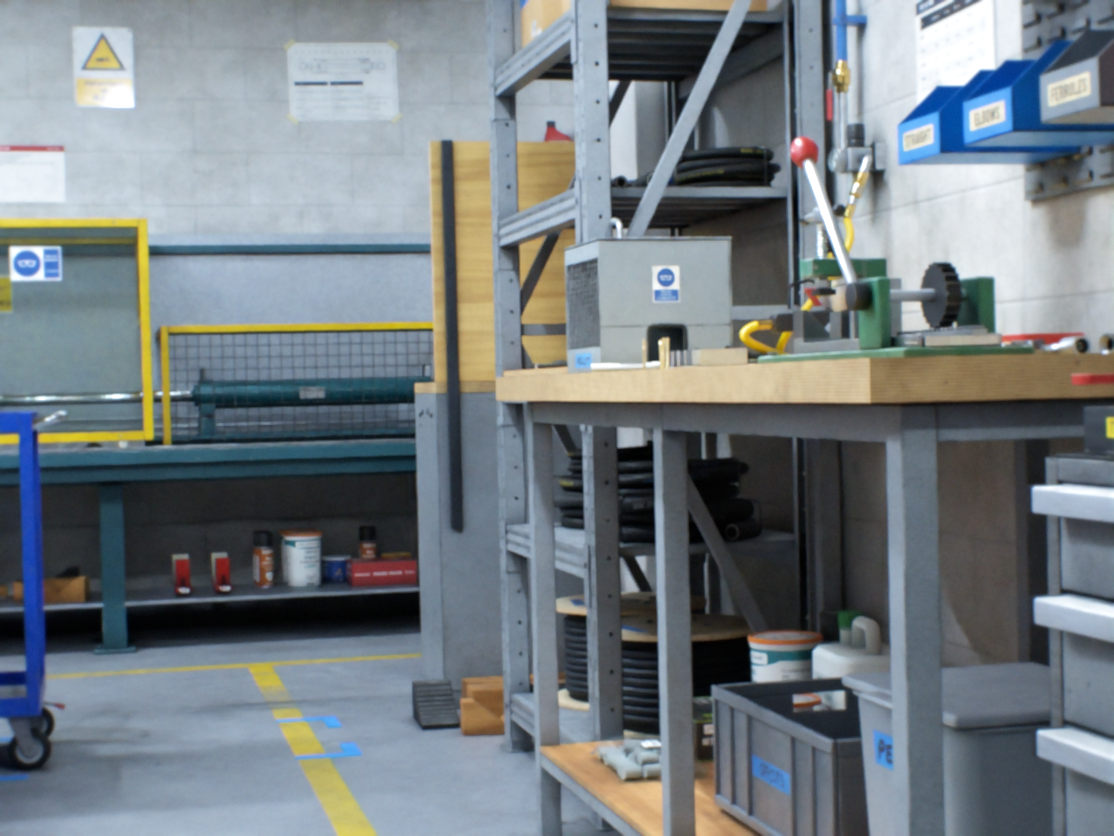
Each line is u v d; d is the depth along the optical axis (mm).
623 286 3349
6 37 6901
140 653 6388
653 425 2737
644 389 2600
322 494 7202
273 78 7136
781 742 2675
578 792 3252
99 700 5416
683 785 2717
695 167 3883
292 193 7159
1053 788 1785
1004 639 3140
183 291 7006
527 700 4401
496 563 5141
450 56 7298
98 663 6172
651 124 4896
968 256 3229
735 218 4194
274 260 7085
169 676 5847
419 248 7178
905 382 1843
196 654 6330
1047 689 2149
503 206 4479
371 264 7173
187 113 7061
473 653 5129
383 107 7237
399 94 7252
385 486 7260
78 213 6971
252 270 7066
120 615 6423
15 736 4396
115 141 6999
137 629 7042
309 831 3734
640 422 2810
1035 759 2027
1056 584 1768
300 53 7158
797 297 3853
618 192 3762
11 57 6906
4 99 6903
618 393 2732
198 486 7090
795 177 3848
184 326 6339
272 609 7162
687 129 3737
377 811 3897
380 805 3953
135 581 7039
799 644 3448
